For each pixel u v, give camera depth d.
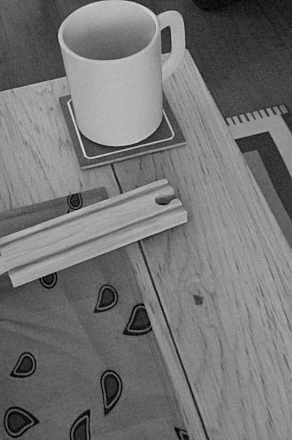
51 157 0.636
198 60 1.350
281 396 0.483
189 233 0.574
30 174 0.625
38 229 0.569
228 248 0.562
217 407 0.481
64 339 0.519
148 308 0.533
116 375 0.499
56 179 0.619
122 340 0.516
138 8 0.600
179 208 0.576
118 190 0.608
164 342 0.514
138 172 0.618
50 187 0.614
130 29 0.622
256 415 0.476
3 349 0.517
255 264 0.551
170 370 0.500
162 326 0.523
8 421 0.483
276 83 1.297
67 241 0.559
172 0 1.474
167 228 0.575
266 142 1.194
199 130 0.646
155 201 0.584
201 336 0.516
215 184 0.605
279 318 0.521
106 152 0.629
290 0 1.449
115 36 0.630
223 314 0.526
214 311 0.528
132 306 0.533
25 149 0.644
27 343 0.519
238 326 0.519
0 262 0.550
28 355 0.513
